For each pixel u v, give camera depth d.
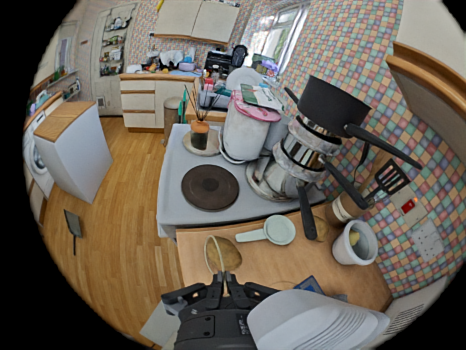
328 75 0.586
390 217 0.312
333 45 0.528
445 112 0.079
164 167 0.409
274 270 0.264
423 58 0.075
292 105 0.844
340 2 0.399
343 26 0.444
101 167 0.872
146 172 1.238
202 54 1.727
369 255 0.260
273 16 1.416
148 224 0.856
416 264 0.141
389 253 0.264
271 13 1.377
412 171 0.270
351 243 0.301
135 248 0.637
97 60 0.919
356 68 0.445
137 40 1.141
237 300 0.071
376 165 0.374
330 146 0.352
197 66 1.721
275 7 1.299
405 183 0.203
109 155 1.026
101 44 0.752
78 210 0.477
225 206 0.378
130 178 1.090
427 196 0.204
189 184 0.394
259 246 0.313
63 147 0.323
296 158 0.395
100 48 0.827
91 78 1.020
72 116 0.421
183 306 0.056
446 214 0.117
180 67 1.579
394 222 0.293
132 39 1.085
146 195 1.050
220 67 1.605
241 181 0.485
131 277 0.424
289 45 1.227
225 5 1.119
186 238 0.270
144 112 1.460
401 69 0.115
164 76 1.286
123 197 0.906
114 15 0.596
